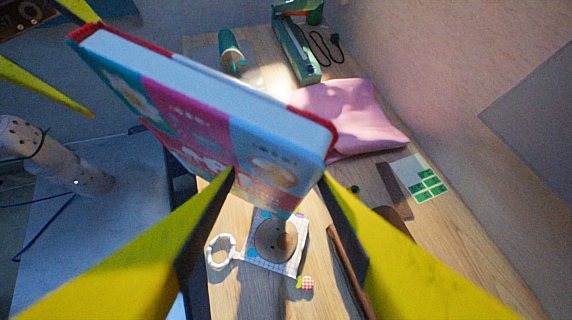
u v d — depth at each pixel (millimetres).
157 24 1018
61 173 547
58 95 156
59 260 589
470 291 57
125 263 63
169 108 119
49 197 627
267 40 929
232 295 451
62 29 926
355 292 433
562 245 395
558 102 326
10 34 211
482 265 488
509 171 447
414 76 616
